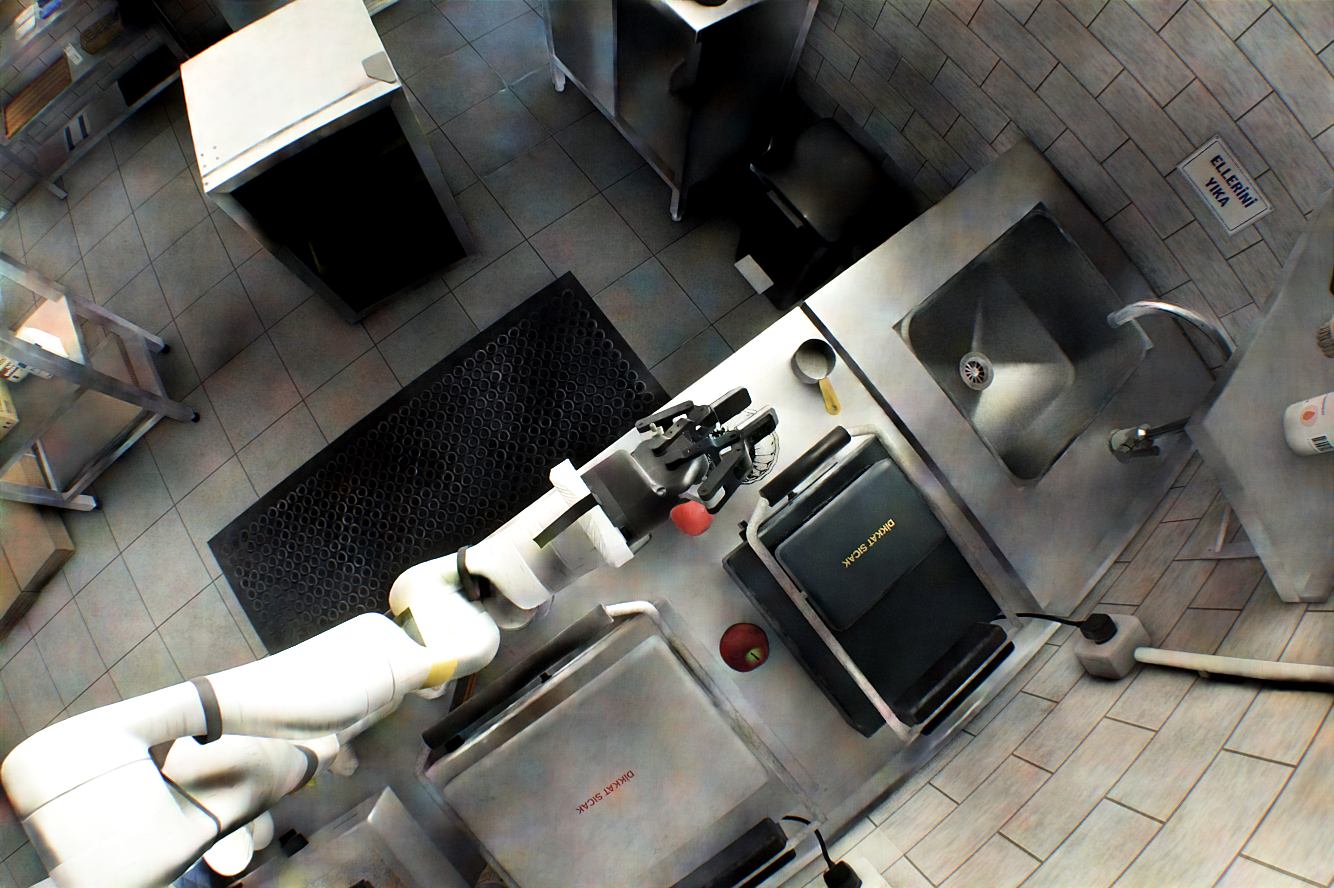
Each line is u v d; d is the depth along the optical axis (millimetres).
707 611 948
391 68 1185
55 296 1331
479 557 503
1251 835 343
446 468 1856
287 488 1810
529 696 847
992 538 995
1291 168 717
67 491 1551
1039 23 985
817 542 788
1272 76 659
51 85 1660
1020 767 688
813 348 1050
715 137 1721
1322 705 380
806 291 1970
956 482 1014
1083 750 625
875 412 1033
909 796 807
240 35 1212
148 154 2063
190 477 1799
